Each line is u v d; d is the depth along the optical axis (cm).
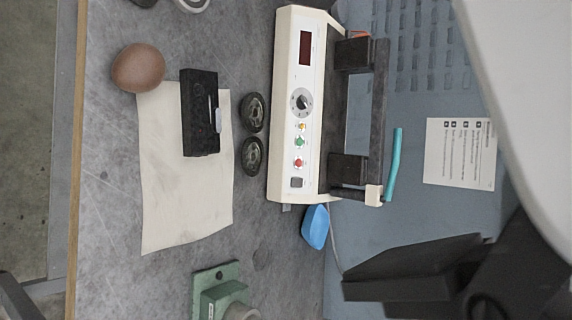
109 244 45.6
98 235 44.3
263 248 75.0
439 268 7.4
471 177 76.7
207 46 58.1
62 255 96.3
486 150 74.9
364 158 71.0
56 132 93.3
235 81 64.5
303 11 70.2
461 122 78.3
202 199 59.0
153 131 50.1
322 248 99.7
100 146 43.8
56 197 94.2
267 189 73.0
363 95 94.8
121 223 46.8
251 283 72.1
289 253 84.4
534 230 5.8
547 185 5.1
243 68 66.2
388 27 89.9
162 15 50.4
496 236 73.3
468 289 6.9
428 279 7.4
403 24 87.2
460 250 8.1
